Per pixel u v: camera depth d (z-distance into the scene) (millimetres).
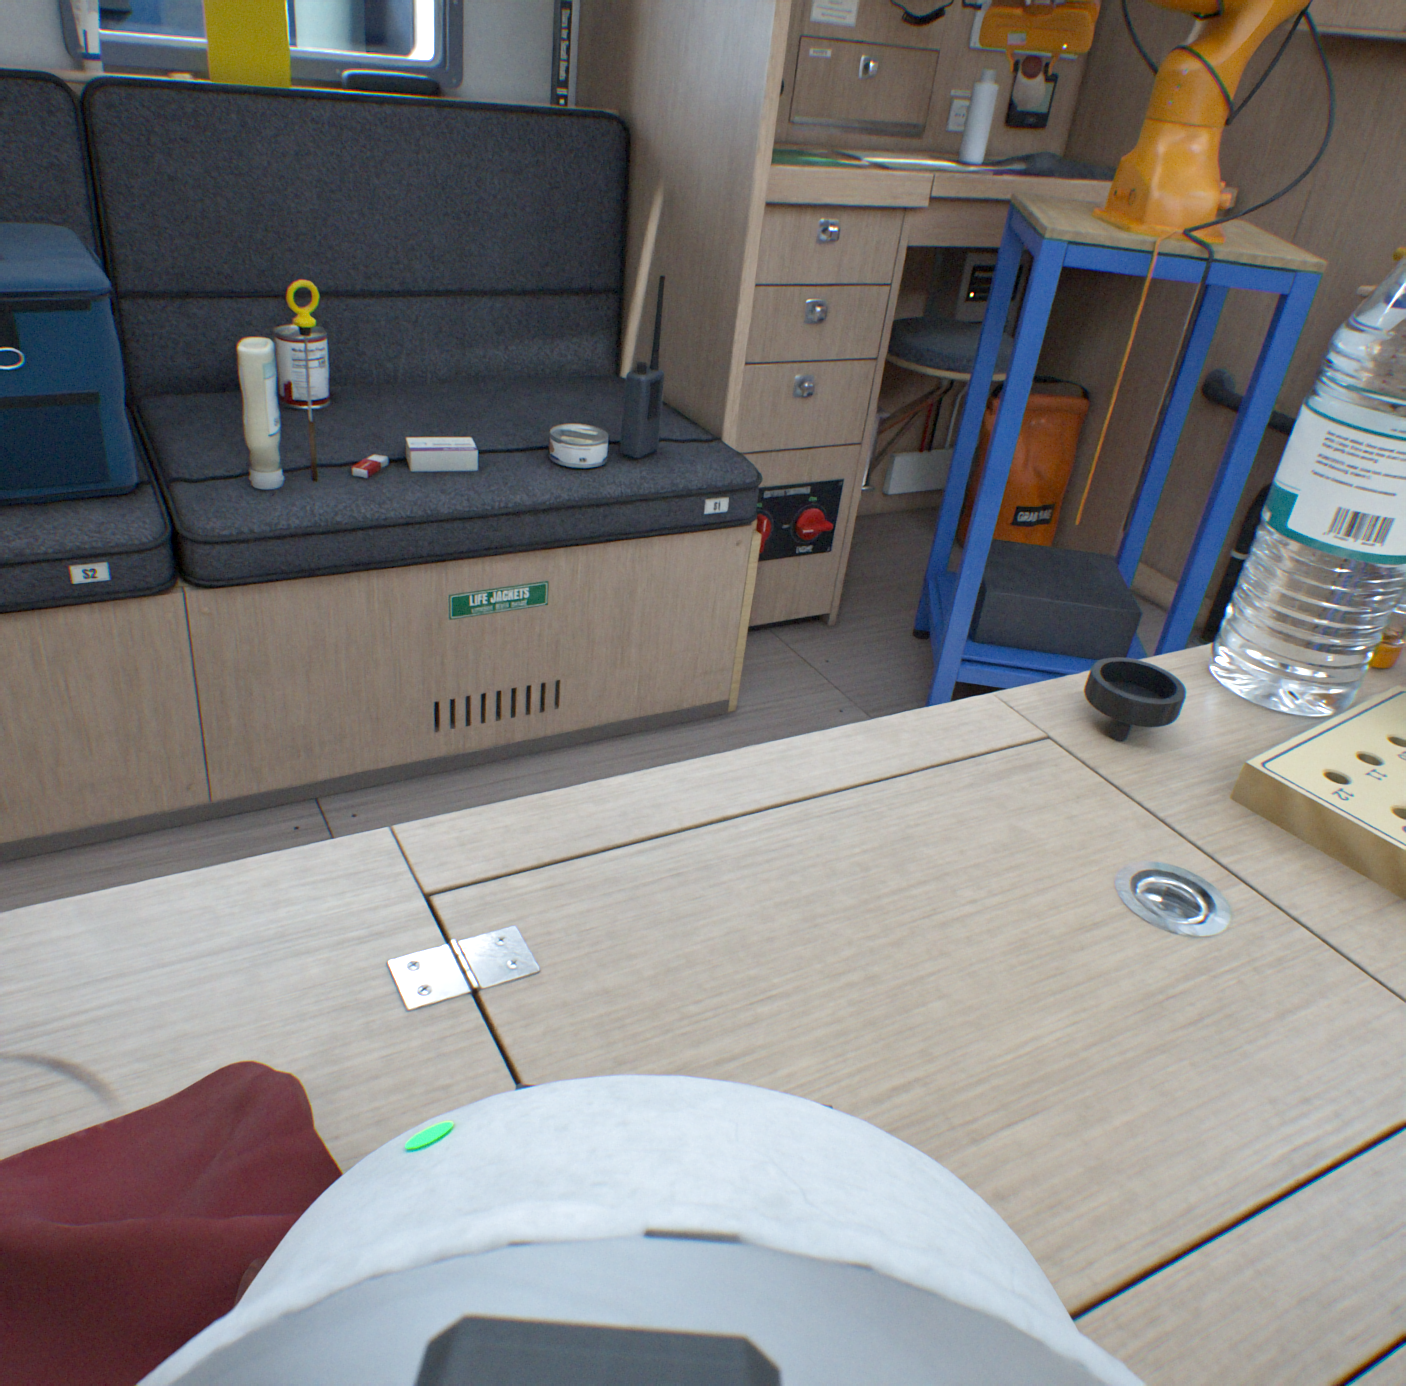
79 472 1385
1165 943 512
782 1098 106
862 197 1857
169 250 1729
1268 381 1678
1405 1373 352
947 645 1942
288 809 1653
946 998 469
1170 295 2427
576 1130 95
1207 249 1584
